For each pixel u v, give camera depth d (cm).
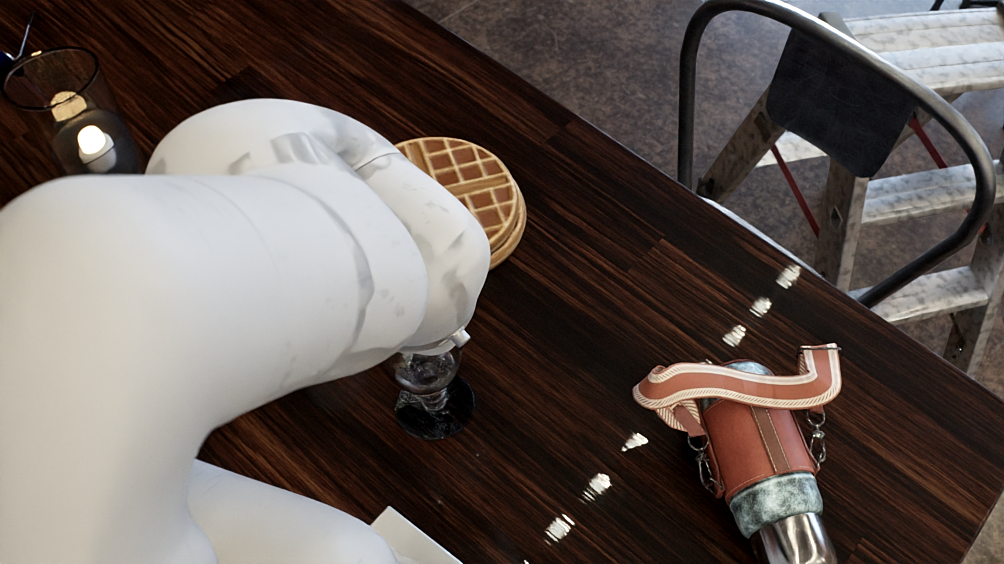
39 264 16.4
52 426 16.5
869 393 79.8
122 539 18.2
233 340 20.3
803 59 104.2
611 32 243.3
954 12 142.1
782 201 214.6
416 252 32.7
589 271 83.9
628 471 72.7
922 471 75.9
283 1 101.6
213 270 19.6
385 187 38.4
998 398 81.1
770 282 85.7
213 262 19.7
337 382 74.2
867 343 82.9
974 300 166.7
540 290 82.0
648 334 80.6
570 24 243.2
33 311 16.3
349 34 99.1
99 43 95.2
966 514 74.0
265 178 26.8
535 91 97.0
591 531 69.4
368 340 29.5
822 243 151.3
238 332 20.5
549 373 77.1
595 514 70.3
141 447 17.9
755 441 66.8
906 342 83.5
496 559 67.3
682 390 65.9
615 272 84.2
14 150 84.6
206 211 20.7
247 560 37.1
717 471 68.2
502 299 80.9
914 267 109.3
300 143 30.2
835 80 103.2
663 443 74.5
